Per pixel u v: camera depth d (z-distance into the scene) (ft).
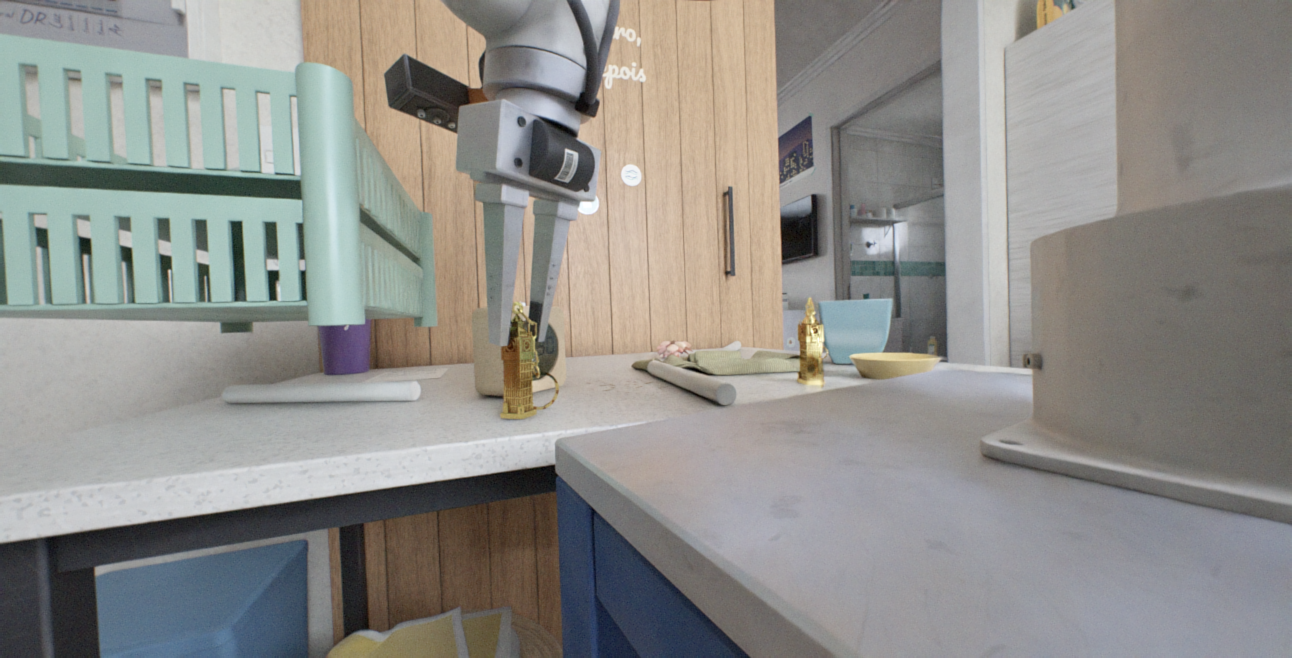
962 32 4.741
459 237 2.699
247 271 0.745
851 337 1.757
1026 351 4.622
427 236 1.705
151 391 2.391
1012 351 4.749
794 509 0.332
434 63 2.644
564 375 1.484
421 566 2.641
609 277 3.039
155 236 0.707
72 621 0.762
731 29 3.331
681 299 3.208
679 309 3.203
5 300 0.817
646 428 0.604
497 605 2.790
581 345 2.960
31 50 0.656
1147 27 0.404
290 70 2.591
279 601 2.178
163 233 1.125
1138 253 0.356
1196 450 0.327
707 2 3.261
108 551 0.762
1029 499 0.335
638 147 3.087
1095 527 0.289
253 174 0.752
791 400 0.769
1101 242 0.384
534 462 0.838
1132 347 0.363
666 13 3.151
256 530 0.832
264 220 0.753
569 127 0.901
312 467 0.718
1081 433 0.410
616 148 3.033
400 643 1.418
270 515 0.839
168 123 0.709
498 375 1.257
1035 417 0.492
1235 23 0.343
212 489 0.675
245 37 2.518
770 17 3.449
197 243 1.257
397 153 2.582
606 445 0.526
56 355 2.265
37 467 0.734
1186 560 0.248
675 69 3.178
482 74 1.116
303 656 2.426
